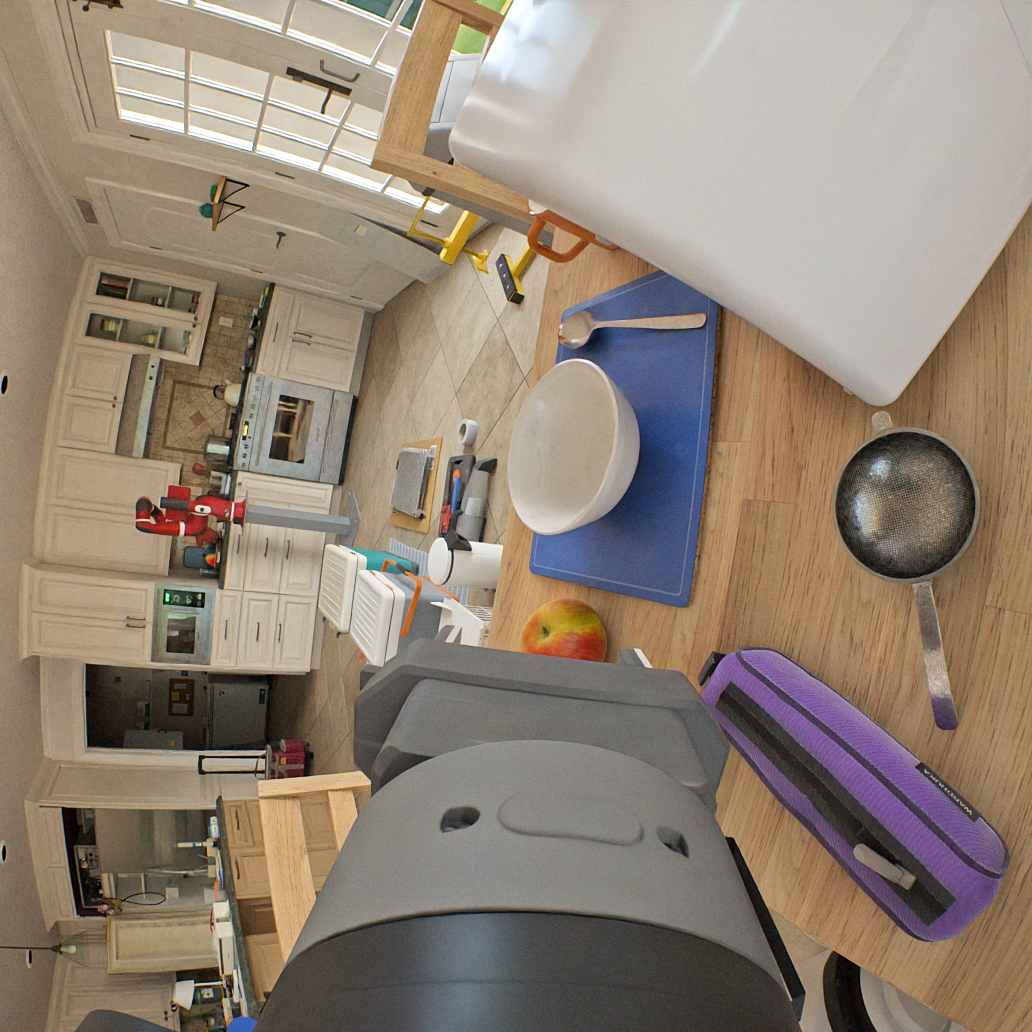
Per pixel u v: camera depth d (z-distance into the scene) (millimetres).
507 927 55
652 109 123
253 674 6662
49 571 3224
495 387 2318
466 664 164
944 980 187
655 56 116
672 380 423
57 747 3765
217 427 4298
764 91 120
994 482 221
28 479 3064
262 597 4088
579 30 133
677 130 126
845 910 246
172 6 1154
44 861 3147
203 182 2321
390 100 736
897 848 190
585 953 51
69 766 3743
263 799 911
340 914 66
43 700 3657
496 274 2460
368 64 1502
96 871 3464
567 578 511
